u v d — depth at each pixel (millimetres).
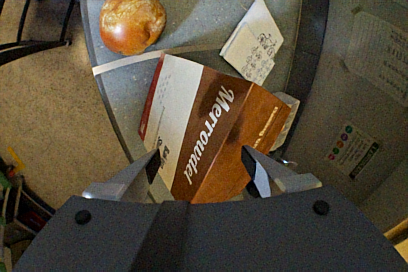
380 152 308
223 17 253
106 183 63
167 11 194
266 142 193
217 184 174
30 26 324
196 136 160
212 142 142
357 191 416
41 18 353
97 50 170
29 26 318
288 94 561
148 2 133
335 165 492
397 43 141
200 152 155
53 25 444
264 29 316
